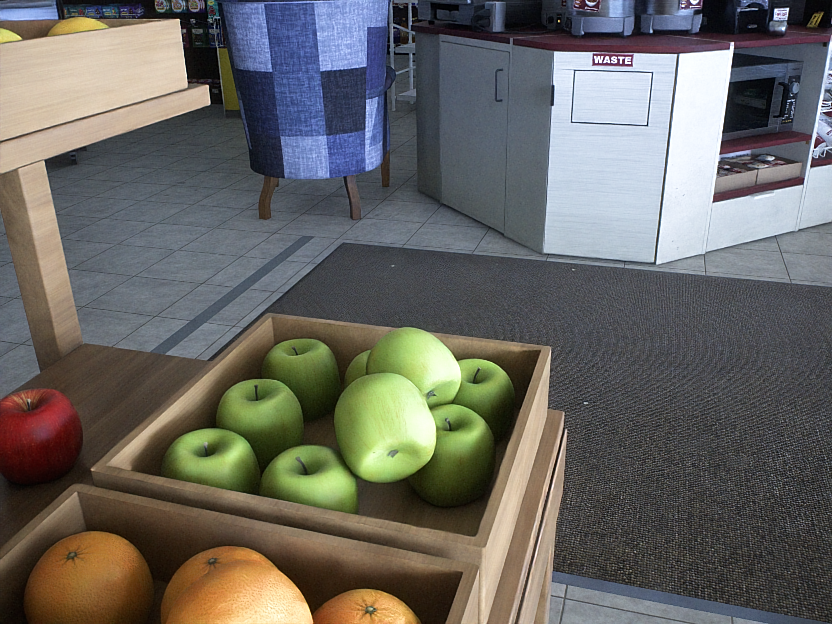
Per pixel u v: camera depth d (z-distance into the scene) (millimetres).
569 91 2994
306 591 503
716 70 2944
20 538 487
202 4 6795
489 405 661
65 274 866
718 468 1908
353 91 3535
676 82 2872
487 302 2848
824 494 1807
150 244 3515
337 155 3649
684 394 2231
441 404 650
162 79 662
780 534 1685
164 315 2806
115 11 6860
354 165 3717
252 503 517
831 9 3429
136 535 531
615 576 1581
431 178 4080
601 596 1542
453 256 3288
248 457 589
